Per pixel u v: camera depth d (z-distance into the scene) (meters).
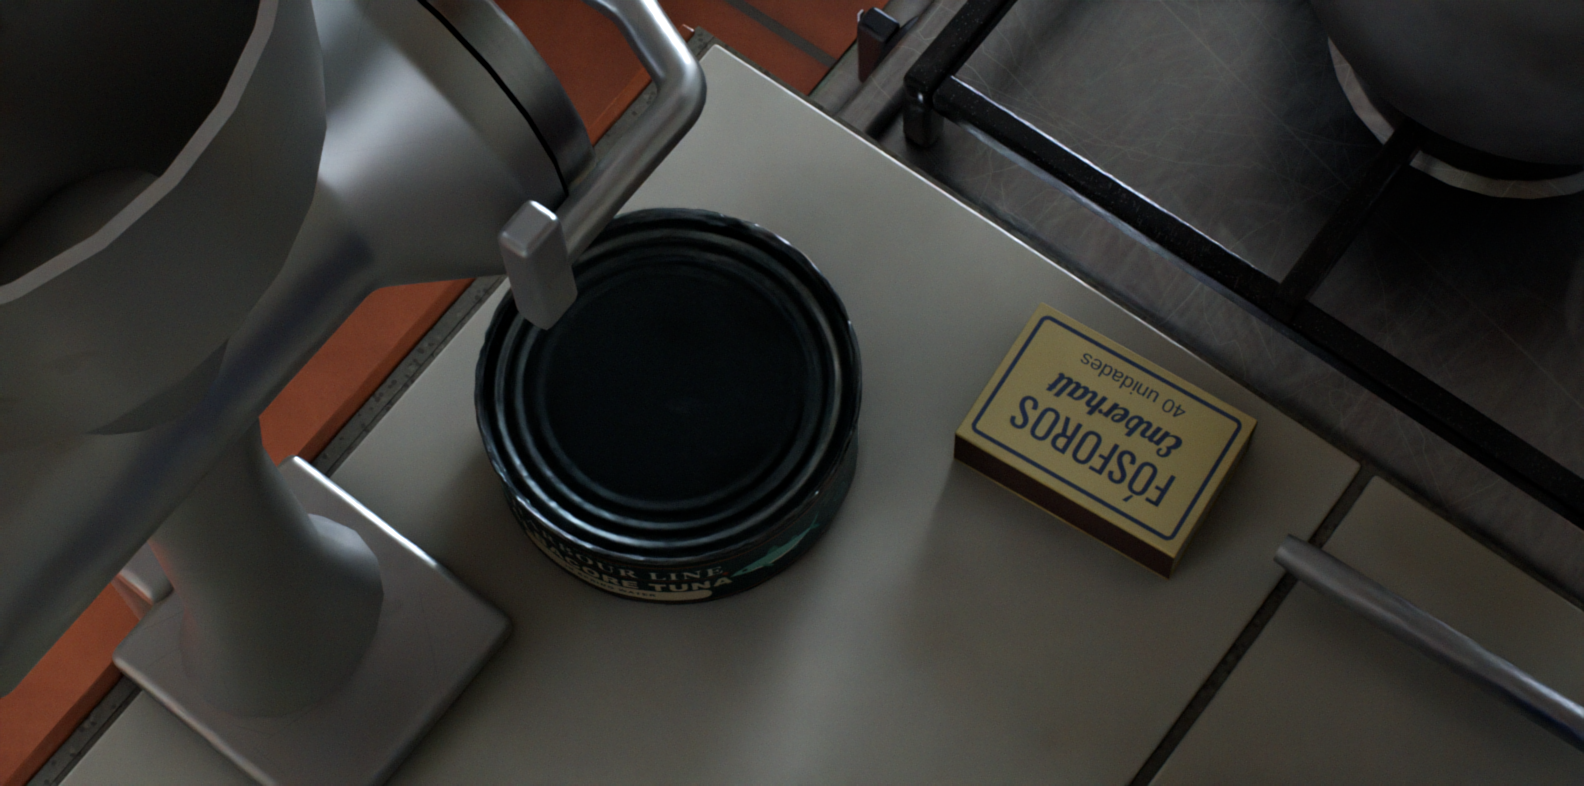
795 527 0.590
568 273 0.479
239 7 0.426
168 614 0.609
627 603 0.611
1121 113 0.725
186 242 0.360
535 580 0.615
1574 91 0.624
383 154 0.461
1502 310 0.690
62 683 1.566
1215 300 0.698
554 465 0.595
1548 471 0.636
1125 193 0.679
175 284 0.366
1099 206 0.680
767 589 0.609
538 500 0.590
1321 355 0.660
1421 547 0.600
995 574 0.606
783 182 0.655
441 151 0.461
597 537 0.586
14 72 0.451
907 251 0.644
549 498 0.591
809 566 0.611
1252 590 0.599
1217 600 0.599
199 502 0.504
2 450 0.385
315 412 1.629
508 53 0.461
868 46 0.794
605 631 0.608
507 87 0.462
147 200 0.345
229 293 0.382
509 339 0.609
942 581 0.607
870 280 0.641
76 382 0.370
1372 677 0.588
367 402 0.640
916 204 0.649
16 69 0.451
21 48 0.449
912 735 0.591
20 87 0.452
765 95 0.666
